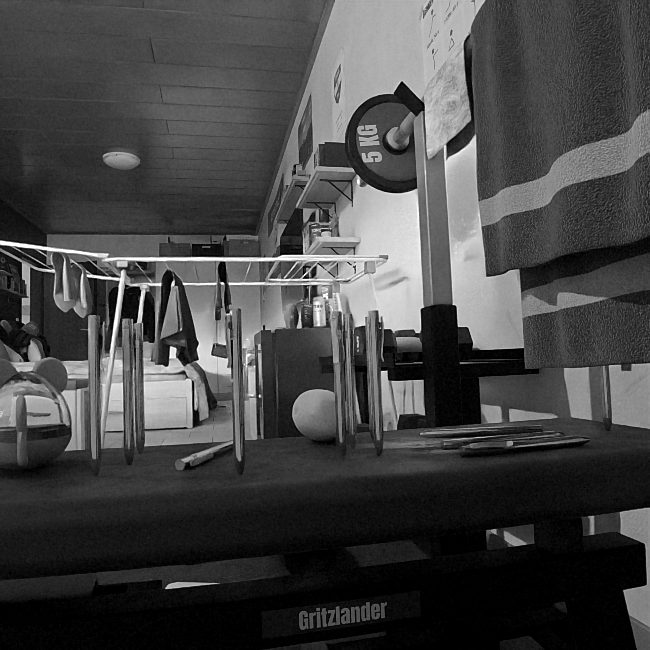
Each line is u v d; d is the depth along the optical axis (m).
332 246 2.465
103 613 0.461
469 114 0.747
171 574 1.298
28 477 0.447
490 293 1.276
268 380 2.265
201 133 4.420
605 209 0.478
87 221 6.956
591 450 0.479
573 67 0.507
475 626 0.888
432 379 0.884
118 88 3.619
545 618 0.901
